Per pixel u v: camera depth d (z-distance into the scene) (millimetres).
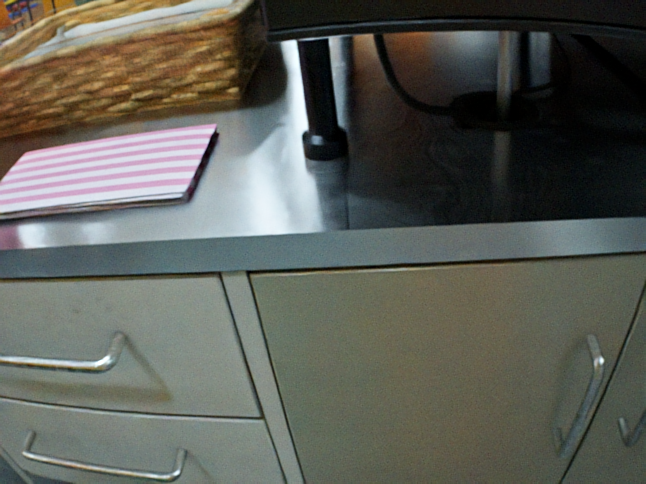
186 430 494
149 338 414
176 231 352
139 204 384
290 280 361
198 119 499
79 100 530
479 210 331
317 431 471
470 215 328
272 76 568
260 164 410
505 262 341
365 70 551
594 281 343
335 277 357
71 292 390
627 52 480
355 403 440
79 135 517
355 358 405
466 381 414
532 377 408
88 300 394
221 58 492
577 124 413
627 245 320
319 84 372
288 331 392
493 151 388
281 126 461
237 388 443
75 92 525
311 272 357
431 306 367
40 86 513
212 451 514
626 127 403
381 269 351
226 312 388
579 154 374
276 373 423
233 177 399
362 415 450
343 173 385
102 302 393
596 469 506
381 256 341
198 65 503
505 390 420
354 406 443
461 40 612
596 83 483
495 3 298
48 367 391
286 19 317
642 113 424
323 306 374
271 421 470
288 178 388
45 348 439
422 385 420
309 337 394
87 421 508
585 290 349
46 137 532
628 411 437
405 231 328
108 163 428
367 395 432
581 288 348
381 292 362
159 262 358
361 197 357
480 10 302
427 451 482
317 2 309
